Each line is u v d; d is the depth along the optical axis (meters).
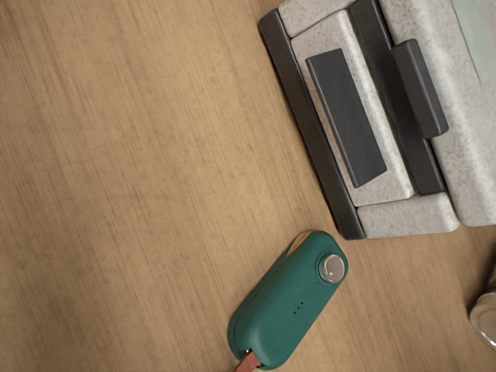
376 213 0.352
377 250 0.421
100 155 0.294
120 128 0.304
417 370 0.425
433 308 0.452
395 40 0.298
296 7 0.341
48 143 0.278
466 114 0.286
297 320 0.323
